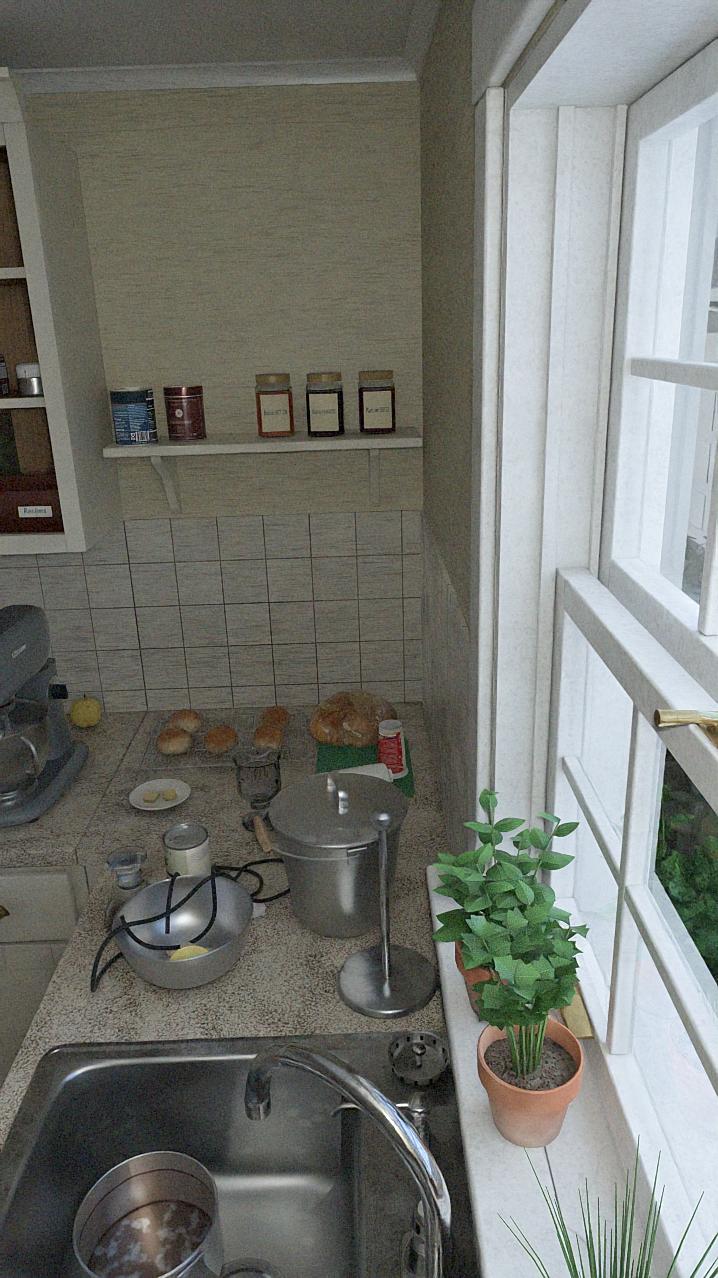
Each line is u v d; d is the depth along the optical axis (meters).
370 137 1.803
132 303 1.905
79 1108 1.151
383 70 1.751
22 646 1.744
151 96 1.772
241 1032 1.203
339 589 2.125
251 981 1.296
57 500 1.800
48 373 1.656
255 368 1.955
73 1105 1.143
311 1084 1.167
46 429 1.987
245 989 1.280
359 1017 1.222
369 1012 1.219
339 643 2.173
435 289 1.593
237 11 1.447
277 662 2.188
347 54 1.699
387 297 1.908
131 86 1.759
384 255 1.879
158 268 1.882
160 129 1.792
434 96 1.494
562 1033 0.843
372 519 2.067
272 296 1.904
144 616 2.141
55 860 1.649
